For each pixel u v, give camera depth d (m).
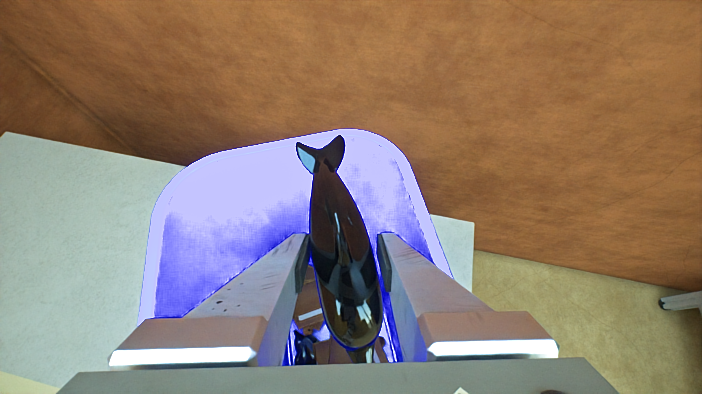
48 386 0.534
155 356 0.054
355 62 0.675
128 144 1.302
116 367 0.054
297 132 0.957
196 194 0.321
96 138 1.175
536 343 0.059
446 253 0.644
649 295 1.391
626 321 1.338
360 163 0.362
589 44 0.534
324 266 0.115
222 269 0.373
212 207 0.350
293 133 0.966
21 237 0.675
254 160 0.324
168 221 0.286
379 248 0.128
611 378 1.234
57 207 0.711
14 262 0.647
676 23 0.478
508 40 0.558
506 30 0.543
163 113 1.027
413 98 0.730
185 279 0.292
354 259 0.113
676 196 0.836
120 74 0.892
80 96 1.046
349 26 0.602
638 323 1.333
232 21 0.650
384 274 0.112
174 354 0.055
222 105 0.918
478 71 0.628
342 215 0.122
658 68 0.544
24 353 0.561
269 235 0.476
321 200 0.130
